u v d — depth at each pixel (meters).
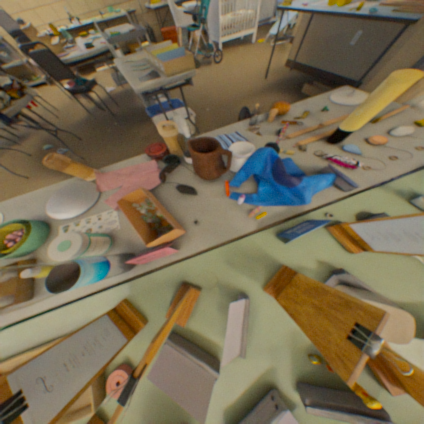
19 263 0.412
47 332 0.353
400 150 0.475
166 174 0.558
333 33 1.681
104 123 2.200
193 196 0.492
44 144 2.127
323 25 1.714
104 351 0.250
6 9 2.569
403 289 0.307
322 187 0.424
